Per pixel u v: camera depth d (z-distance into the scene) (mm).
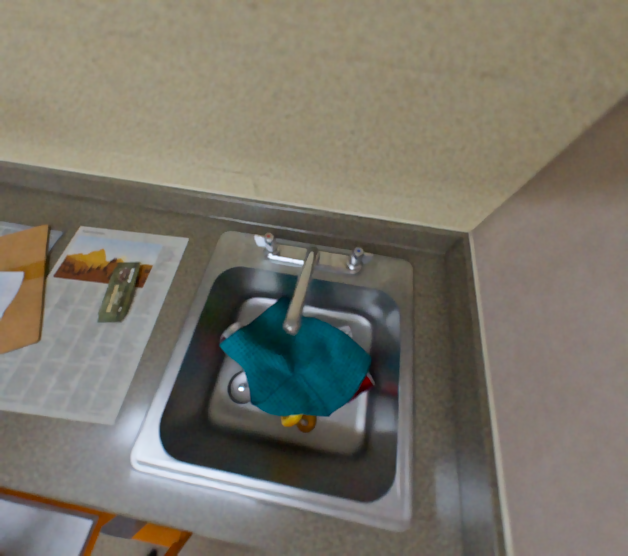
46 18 295
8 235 568
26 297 504
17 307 495
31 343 468
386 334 564
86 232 584
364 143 372
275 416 574
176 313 503
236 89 332
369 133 356
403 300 519
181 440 447
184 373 470
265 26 265
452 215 482
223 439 509
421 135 345
